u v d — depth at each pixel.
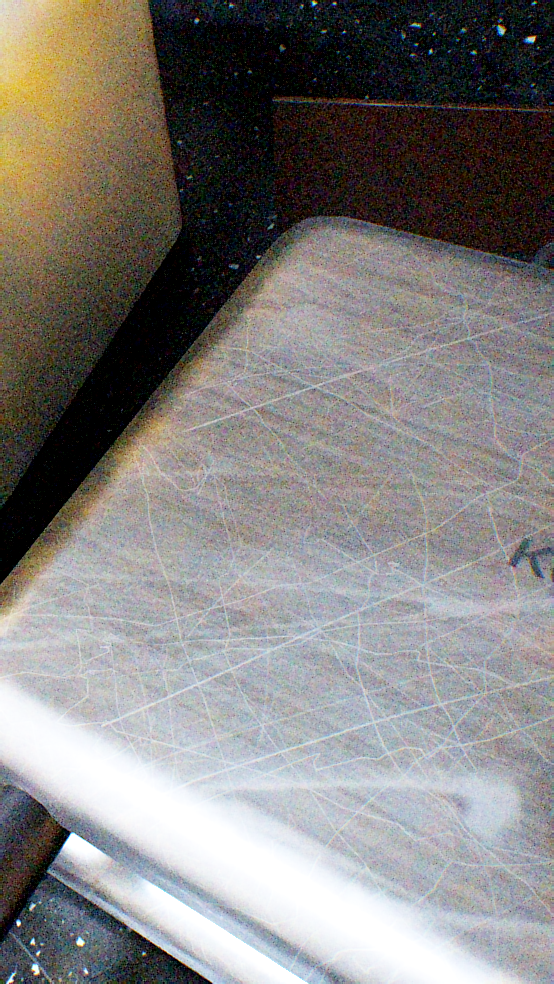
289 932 0.235
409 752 0.243
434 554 0.270
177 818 0.249
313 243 0.342
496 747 0.240
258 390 0.313
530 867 0.224
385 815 0.237
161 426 0.315
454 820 0.233
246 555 0.282
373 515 0.281
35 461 0.439
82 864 0.322
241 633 0.270
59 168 0.378
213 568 0.282
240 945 0.297
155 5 0.567
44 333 0.401
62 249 0.395
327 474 0.291
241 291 0.343
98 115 0.390
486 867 0.226
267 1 0.529
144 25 0.400
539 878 0.223
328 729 0.251
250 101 0.578
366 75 0.529
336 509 0.284
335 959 0.230
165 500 0.298
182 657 0.270
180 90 0.597
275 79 0.560
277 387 0.312
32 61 0.348
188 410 0.315
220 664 0.266
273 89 0.565
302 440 0.299
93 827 0.264
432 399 0.298
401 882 0.228
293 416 0.305
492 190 0.455
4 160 0.348
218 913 0.248
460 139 0.442
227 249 0.517
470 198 0.462
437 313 0.315
